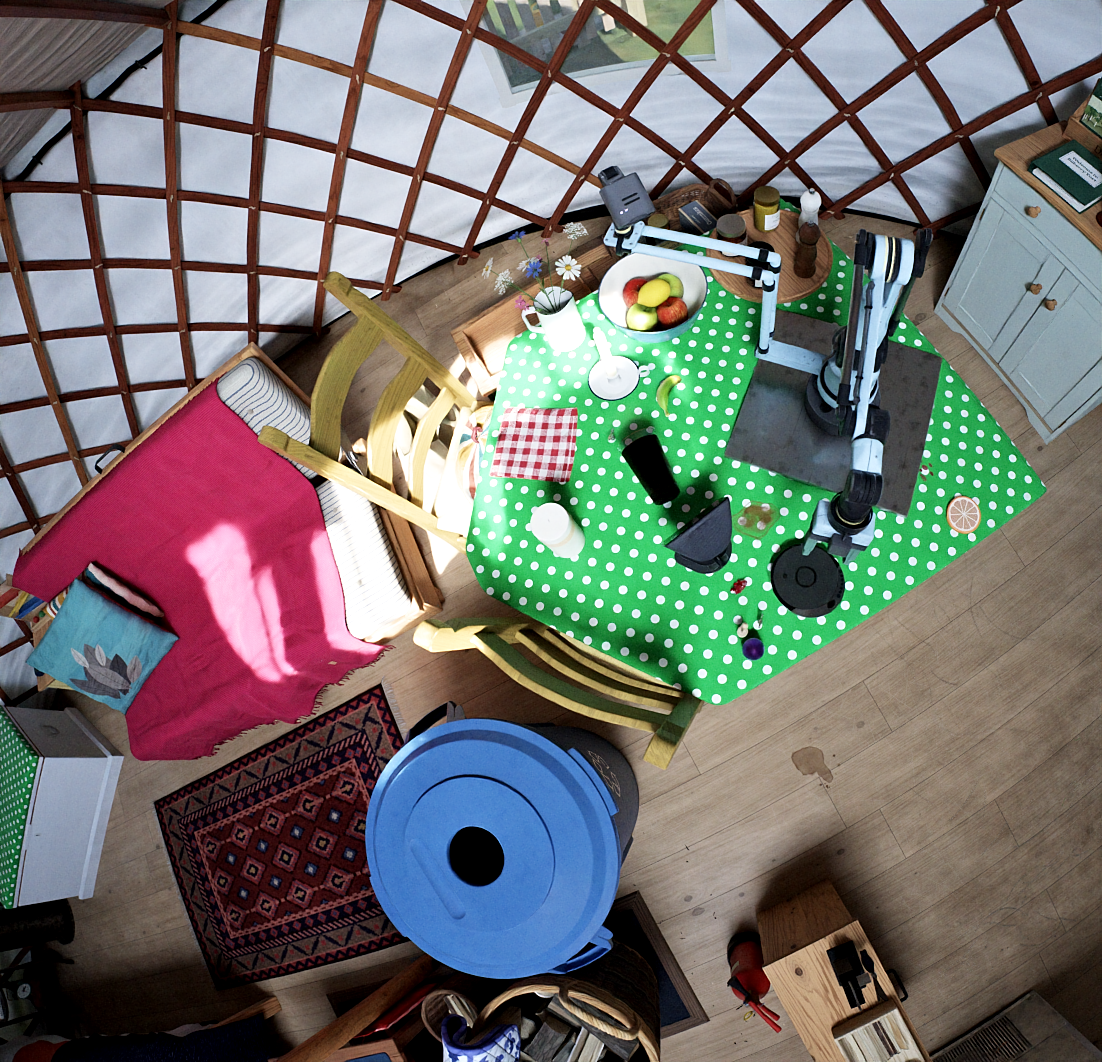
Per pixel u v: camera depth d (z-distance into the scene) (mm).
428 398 2114
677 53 1583
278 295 2355
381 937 1737
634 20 1478
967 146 1535
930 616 1638
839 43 1420
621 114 1842
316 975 1746
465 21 1469
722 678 1059
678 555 1146
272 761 2047
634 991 1250
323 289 2395
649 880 1618
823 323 1203
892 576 1029
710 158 2047
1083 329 1275
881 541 1054
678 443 1221
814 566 1050
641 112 1876
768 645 1055
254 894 1898
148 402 2340
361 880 1824
